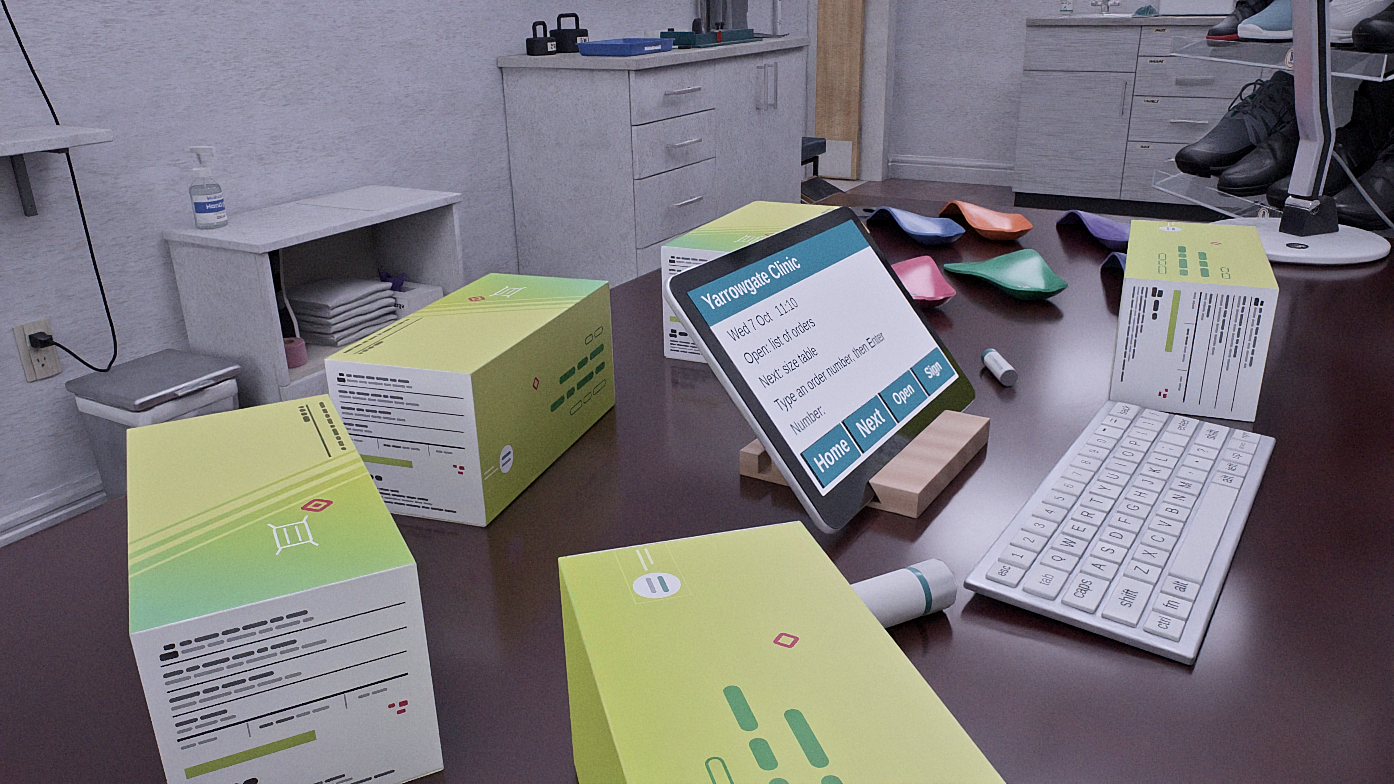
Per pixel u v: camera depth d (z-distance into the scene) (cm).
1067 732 43.9
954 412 72.0
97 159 212.4
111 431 207.4
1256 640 49.6
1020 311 99.0
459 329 65.6
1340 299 100.3
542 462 68.1
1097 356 86.9
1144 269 75.2
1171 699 45.7
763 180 366.0
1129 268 75.6
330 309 239.7
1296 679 46.8
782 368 62.2
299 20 247.9
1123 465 64.6
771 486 65.9
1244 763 41.9
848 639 33.9
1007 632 50.7
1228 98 456.8
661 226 313.2
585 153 304.8
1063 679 47.2
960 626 51.2
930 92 579.2
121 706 46.9
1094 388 80.2
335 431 50.9
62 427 215.4
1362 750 42.5
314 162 258.4
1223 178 162.5
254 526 42.0
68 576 57.6
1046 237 126.6
